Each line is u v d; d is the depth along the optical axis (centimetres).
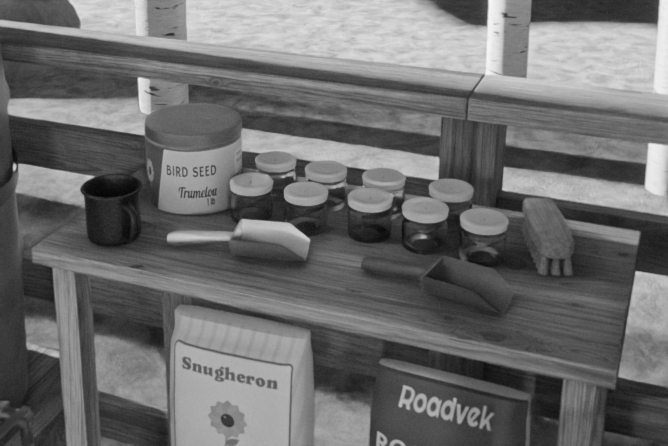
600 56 517.4
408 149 401.2
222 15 605.1
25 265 212.2
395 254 144.1
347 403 246.6
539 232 139.2
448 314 128.8
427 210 143.6
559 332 124.5
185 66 176.1
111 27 581.9
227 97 463.3
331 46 540.1
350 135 416.3
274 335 159.5
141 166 192.6
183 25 436.4
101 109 449.8
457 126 161.8
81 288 150.1
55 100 462.0
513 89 161.1
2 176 171.0
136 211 147.6
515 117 155.2
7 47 190.5
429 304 131.1
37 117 440.9
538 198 149.4
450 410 148.9
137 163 192.8
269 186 152.3
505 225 139.1
